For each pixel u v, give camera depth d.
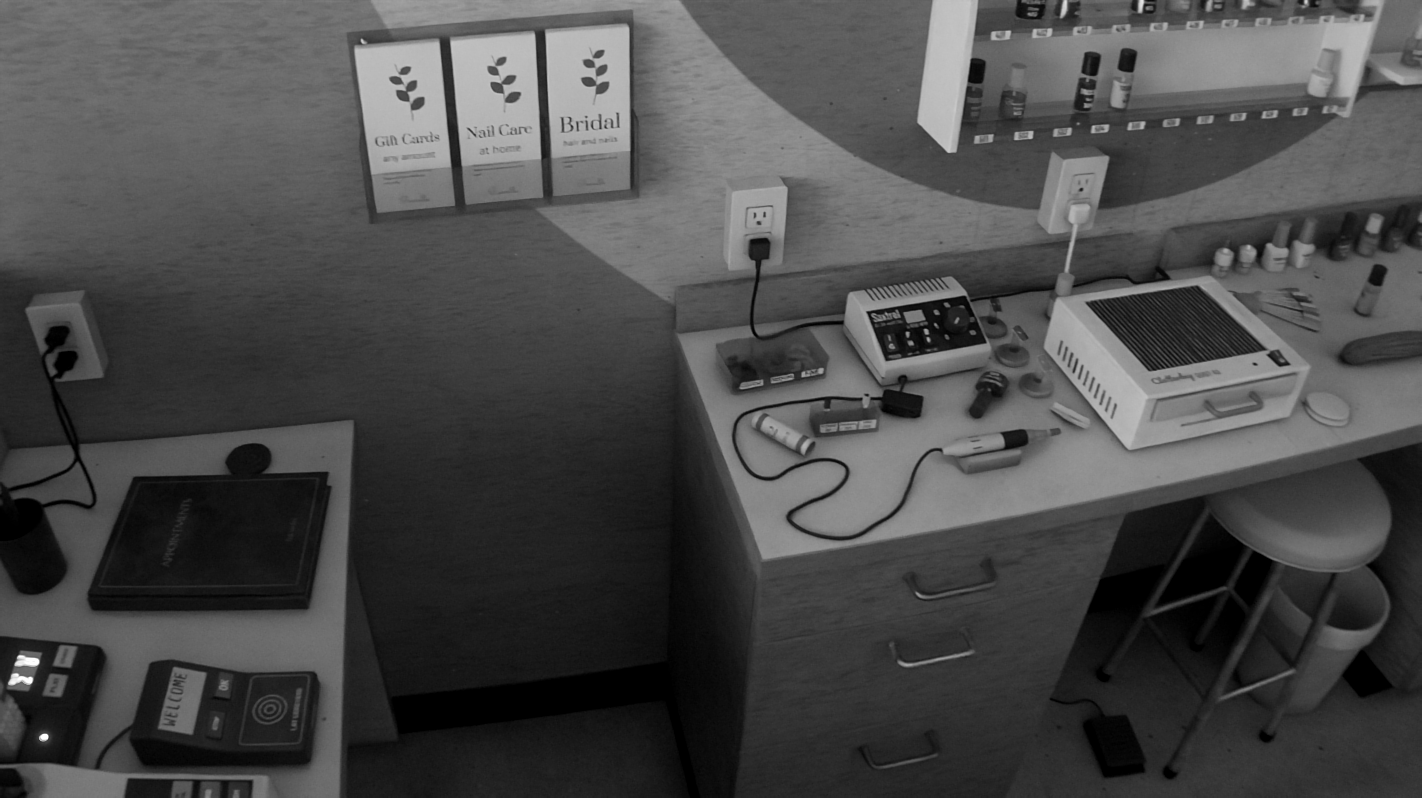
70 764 0.919
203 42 1.124
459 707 1.768
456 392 1.416
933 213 1.387
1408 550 1.577
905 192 1.363
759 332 1.389
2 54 1.091
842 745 1.277
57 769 0.843
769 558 1.045
